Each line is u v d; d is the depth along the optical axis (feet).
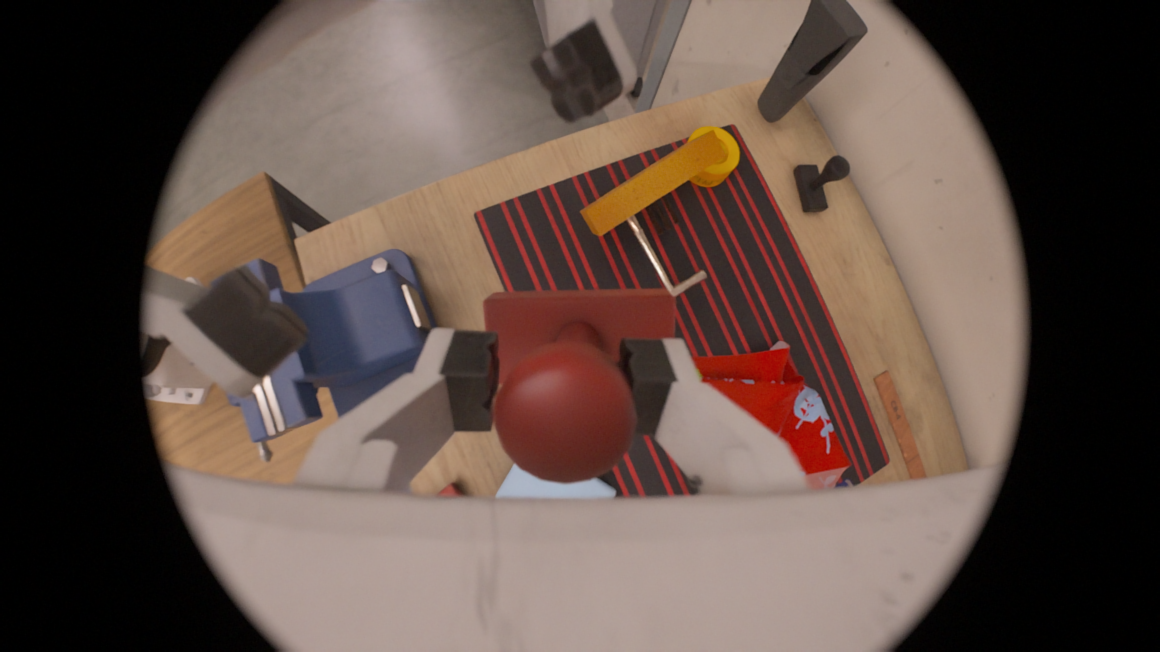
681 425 0.265
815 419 1.402
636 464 1.369
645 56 4.222
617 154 1.531
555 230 1.459
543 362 0.235
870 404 1.489
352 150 4.383
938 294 1.441
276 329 0.198
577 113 0.306
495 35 4.774
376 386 1.282
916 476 1.458
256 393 0.905
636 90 4.626
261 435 0.892
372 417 0.208
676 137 1.568
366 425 0.202
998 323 1.208
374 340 1.115
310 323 1.022
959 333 1.400
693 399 0.249
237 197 1.692
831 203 1.598
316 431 1.592
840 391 1.479
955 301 1.373
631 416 0.242
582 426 0.228
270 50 0.206
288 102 4.394
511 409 0.235
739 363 1.443
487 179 1.467
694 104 1.600
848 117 1.519
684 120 1.583
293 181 4.266
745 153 1.584
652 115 1.572
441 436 0.265
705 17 2.032
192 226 1.649
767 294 1.504
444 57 4.663
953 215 1.255
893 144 1.378
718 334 1.463
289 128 4.349
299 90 4.429
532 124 4.633
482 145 4.537
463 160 4.489
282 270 1.669
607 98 0.285
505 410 0.237
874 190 1.553
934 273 1.426
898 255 1.564
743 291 1.496
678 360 0.282
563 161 1.506
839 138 1.610
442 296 1.391
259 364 0.196
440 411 0.254
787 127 1.631
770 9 1.613
